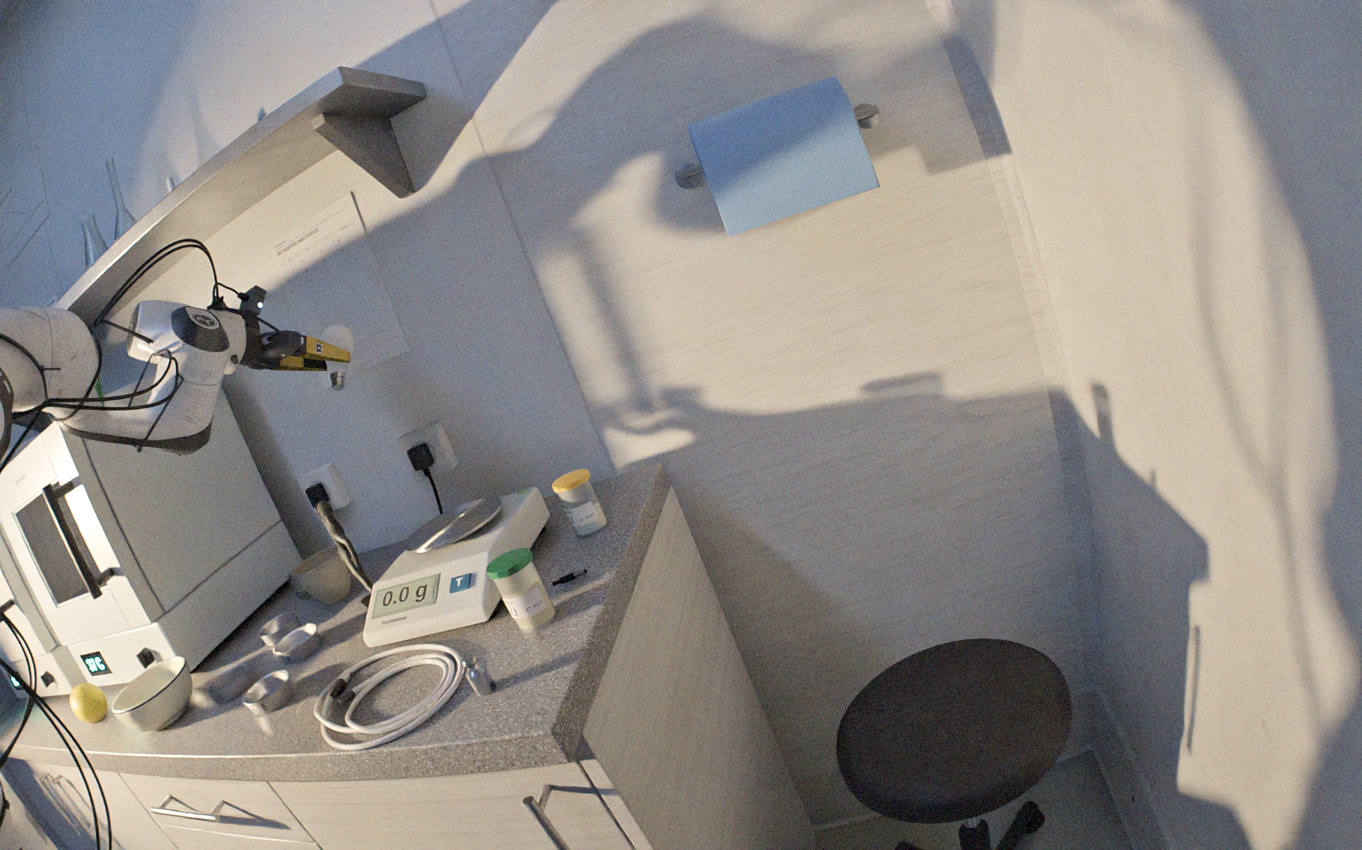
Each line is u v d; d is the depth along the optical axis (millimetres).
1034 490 1136
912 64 957
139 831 895
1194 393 603
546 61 1023
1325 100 259
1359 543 338
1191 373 599
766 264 1084
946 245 1037
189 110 1104
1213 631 647
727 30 978
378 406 1241
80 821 906
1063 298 949
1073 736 1265
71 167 1172
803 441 1162
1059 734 751
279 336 936
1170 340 629
